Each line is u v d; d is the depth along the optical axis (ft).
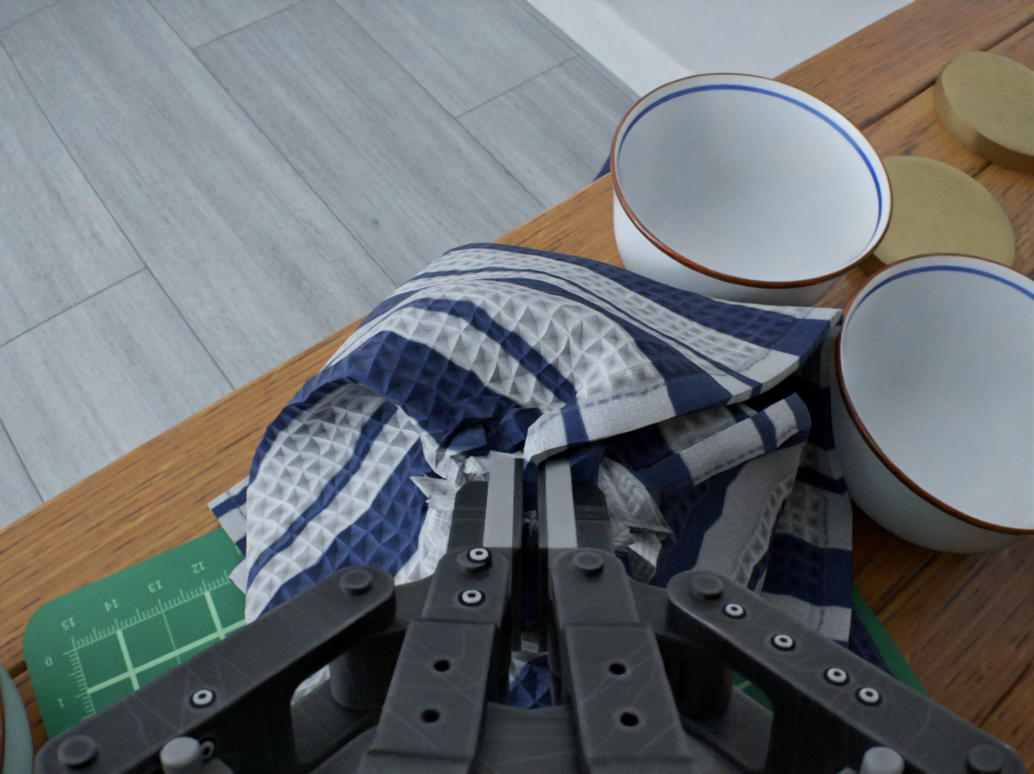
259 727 0.398
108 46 5.575
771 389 0.864
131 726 0.365
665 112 0.959
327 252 4.786
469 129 5.311
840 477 0.812
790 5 4.292
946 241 1.034
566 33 5.790
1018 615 0.838
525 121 5.367
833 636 0.749
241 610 0.800
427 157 5.179
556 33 5.797
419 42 5.693
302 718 0.459
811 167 0.979
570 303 0.643
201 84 5.413
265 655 0.409
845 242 0.930
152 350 4.420
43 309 4.518
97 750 0.351
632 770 0.313
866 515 0.887
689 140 1.004
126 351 4.411
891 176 1.085
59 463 4.084
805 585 0.785
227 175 5.038
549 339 0.622
